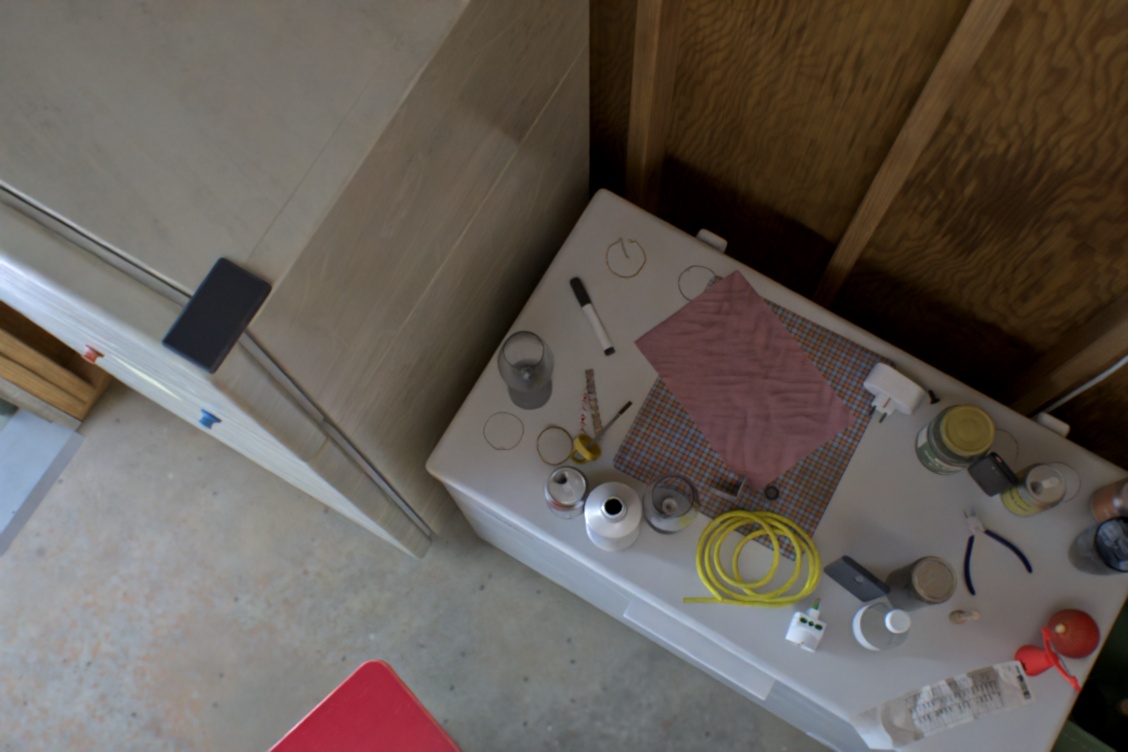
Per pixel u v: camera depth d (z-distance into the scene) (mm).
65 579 2874
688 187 2615
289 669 2822
